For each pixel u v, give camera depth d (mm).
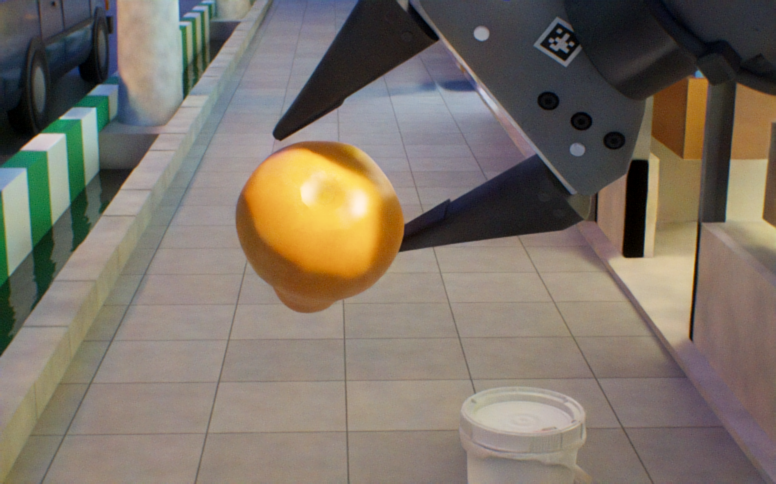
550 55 467
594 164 495
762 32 405
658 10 416
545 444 3009
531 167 514
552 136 490
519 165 523
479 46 471
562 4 455
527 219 522
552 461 3023
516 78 476
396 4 470
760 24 403
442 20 468
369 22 478
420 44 480
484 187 531
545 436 3004
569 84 473
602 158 492
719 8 405
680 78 458
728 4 403
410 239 548
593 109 478
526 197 515
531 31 462
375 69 492
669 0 416
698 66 413
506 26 463
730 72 411
